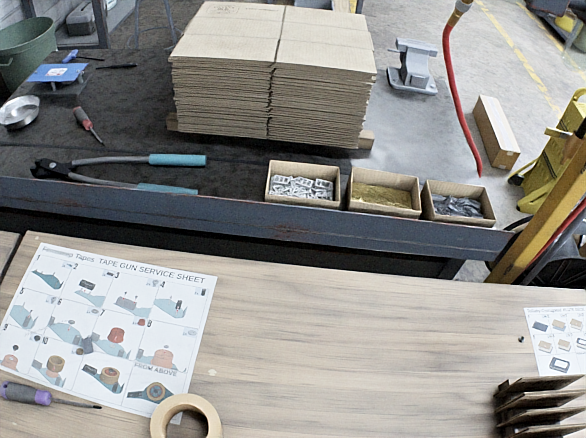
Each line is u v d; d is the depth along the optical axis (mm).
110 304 757
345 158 1068
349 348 741
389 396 684
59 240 840
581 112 1756
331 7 2857
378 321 779
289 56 883
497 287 844
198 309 769
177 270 820
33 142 1040
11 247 838
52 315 726
